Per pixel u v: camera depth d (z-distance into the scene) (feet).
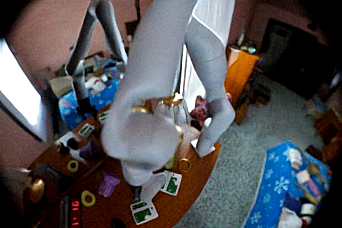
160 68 0.343
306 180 1.326
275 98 7.452
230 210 2.803
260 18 7.288
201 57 0.702
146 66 0.332
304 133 4.593
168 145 0.395
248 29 8.164
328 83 4.945
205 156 1.830
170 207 1.278
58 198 1.190
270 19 6.577
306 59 5.747
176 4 0.298
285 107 6.561
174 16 0.314
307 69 6.135
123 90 0.344
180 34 0.357
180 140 1.978
